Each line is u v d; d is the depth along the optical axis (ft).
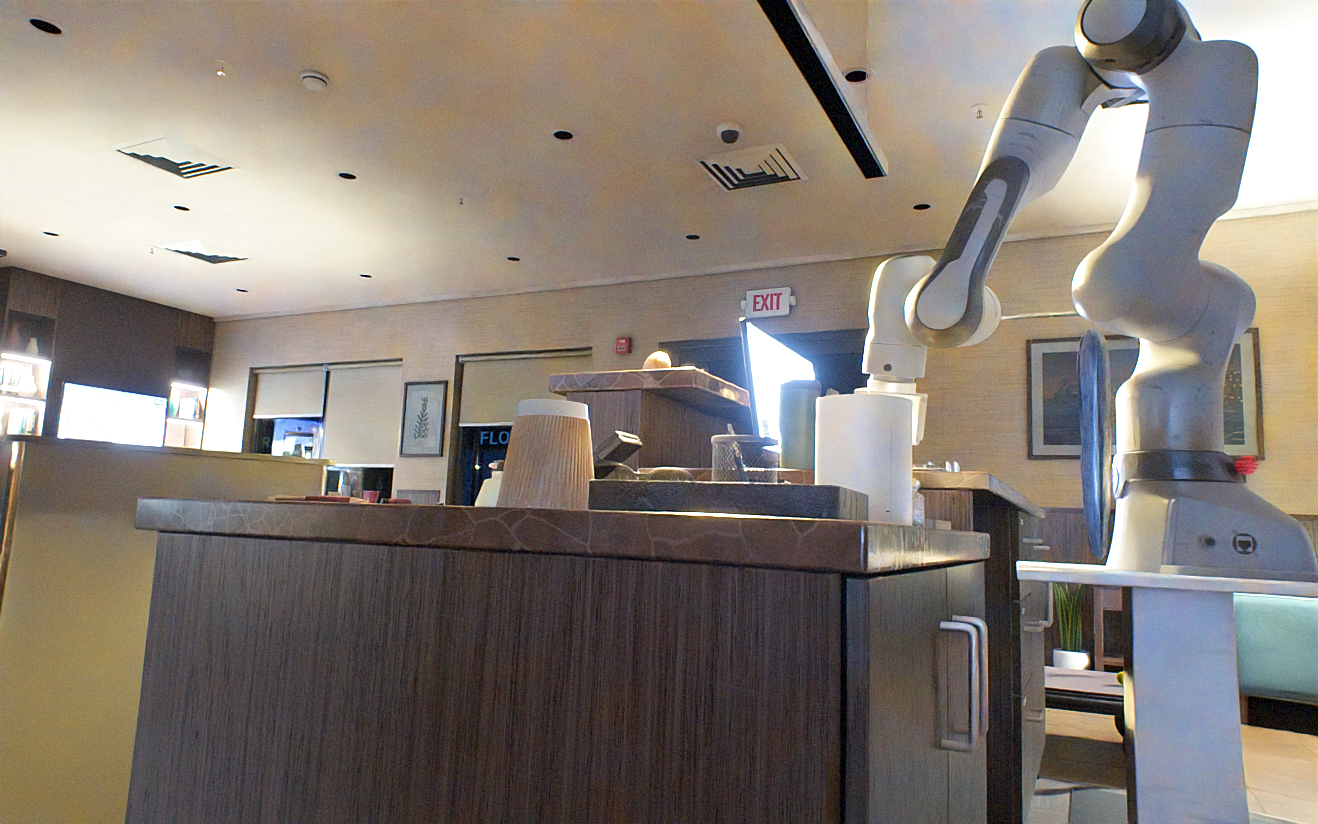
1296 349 15.918
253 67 12.756
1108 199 16.322
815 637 2.151
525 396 23.913
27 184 17.914
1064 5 10.470
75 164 16.718
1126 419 3.414
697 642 2.289
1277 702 15.247
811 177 15.814
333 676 2.844
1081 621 16.884
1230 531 3.141
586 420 2.903
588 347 22.991
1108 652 16.552
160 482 4.228
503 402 24.227
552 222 18.722
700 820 2.224
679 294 21.822
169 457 4.262
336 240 20.719
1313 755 11.542
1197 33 3.644
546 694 2.476
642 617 2.371
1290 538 3.096
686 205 17.392
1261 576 3.034
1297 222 16.173
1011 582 6.772
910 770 2.667
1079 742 11.425
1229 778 3.080
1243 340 16.265
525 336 23.845
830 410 3.287
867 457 3.188
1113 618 16.648
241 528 3.108
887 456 3.193
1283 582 2.854
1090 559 16.952
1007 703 6.667
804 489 2.426
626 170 15.815
